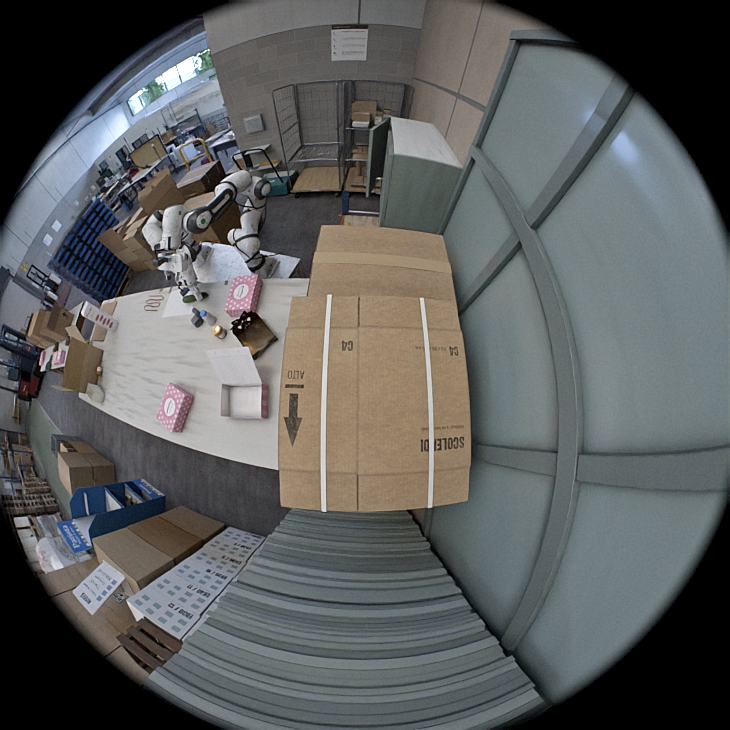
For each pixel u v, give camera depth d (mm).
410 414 441
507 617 173
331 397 444
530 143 210
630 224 90
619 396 148
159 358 976
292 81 1006
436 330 491
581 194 156
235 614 196
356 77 1037
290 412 432
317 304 494
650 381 100
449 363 472
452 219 728
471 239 589
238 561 1026
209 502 1532
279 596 293
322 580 394
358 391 449
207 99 2136
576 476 186
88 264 1152
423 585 376
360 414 438
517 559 245
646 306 100
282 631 190
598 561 89
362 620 255
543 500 248
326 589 353
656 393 89
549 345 299
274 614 235
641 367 115
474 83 256
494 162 366
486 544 357
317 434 424
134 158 1779
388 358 469
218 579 751
